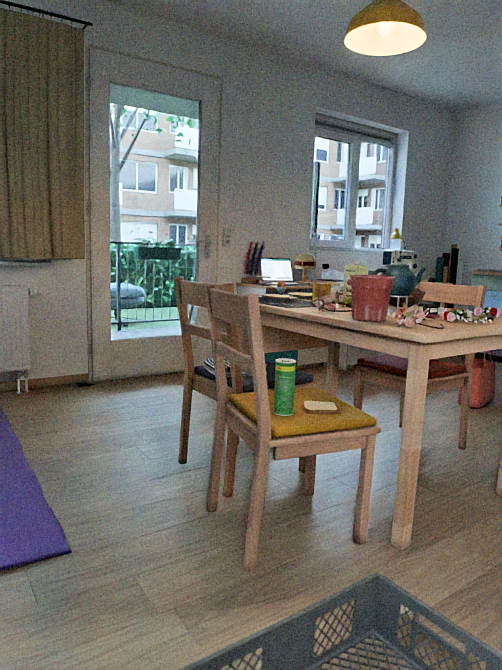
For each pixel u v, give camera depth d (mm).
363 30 2106
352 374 4149
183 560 1570
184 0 3250
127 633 1251
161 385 3613
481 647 1026
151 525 1766
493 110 5157
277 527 1783
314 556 1615
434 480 2200
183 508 1894
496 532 1781
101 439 2549
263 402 1449
